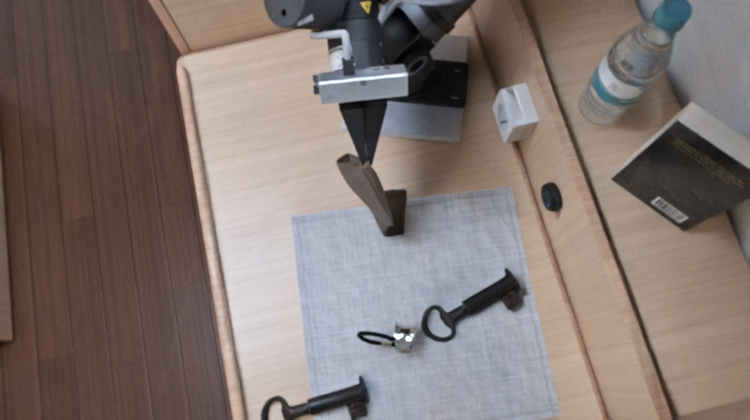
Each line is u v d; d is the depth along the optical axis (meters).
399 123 0.881
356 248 0.841
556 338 0.803
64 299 1.683
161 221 1.745
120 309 1.672
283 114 0.904
